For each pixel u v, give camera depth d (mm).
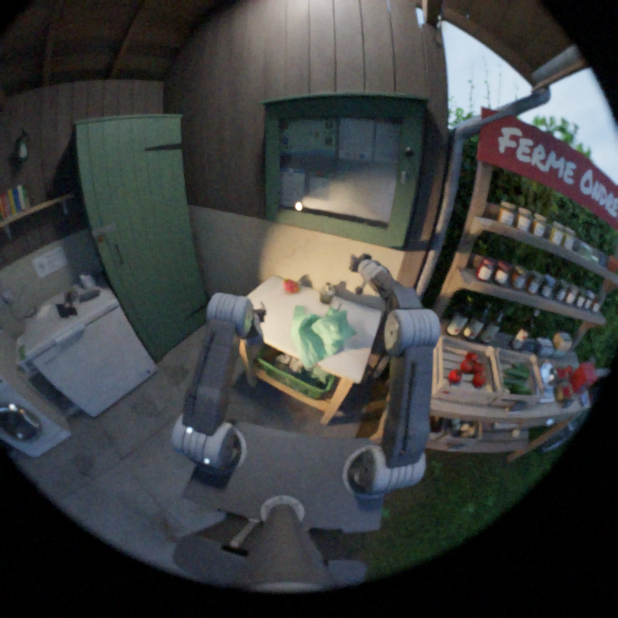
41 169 673
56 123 662
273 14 671
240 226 1357
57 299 826
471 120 501
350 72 669
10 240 520
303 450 310
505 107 374
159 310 1387
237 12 738
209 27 868
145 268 1235
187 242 1531
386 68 585
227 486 213
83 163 713
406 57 517
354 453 288
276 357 1281
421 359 257
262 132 1011
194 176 1447
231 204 1330
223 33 851
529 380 329
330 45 646
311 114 773
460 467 429
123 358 1019
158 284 1353
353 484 202
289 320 965
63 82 600
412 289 373
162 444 765
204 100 1136
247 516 146
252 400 1220
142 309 1247
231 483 222
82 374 711
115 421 783
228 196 1319
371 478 169
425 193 708
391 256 887
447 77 465
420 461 161
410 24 423
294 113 809
